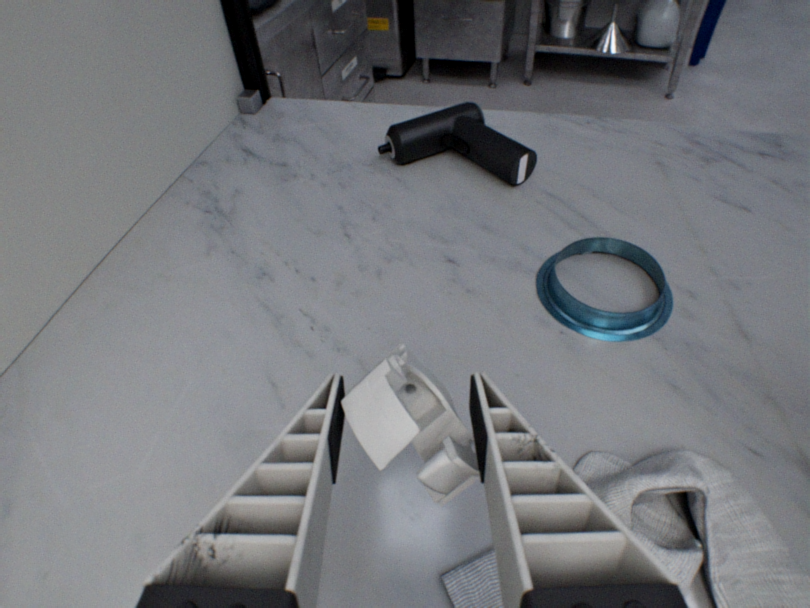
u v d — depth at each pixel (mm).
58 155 500
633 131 688
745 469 362
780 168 611
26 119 461
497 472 128
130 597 333
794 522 336
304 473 131
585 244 514
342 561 342
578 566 113
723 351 434
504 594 118
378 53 2819
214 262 563
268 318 499
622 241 502
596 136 685
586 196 596
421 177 649
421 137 642
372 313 494
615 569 114
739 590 303
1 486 395
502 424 152
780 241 522
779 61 2779
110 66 545
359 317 492
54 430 427
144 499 381
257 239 586
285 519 123
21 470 403
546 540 109
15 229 466
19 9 447
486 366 442
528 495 121
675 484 300
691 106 2500
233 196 649
